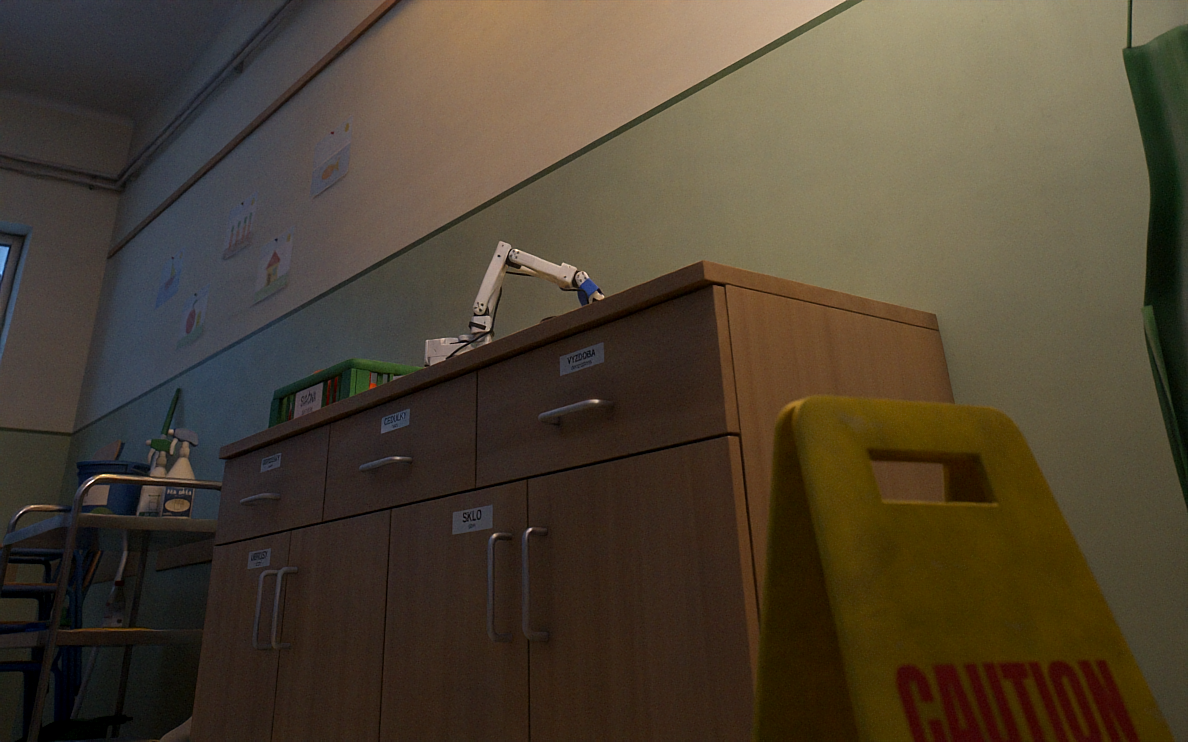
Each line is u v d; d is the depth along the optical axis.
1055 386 1.369
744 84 2.016
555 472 1.453
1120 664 0.713
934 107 1.648
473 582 1.513
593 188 2.312
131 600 3.893
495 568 1.482
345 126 3.550
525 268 2.036
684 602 1.187
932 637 0.680
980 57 1.606
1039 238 1.446
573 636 1.316
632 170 2.219
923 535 0.731
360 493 1.850
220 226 4.315
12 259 5.624
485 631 1.459
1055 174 1.454
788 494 0.771
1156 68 1.318
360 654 1.700
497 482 1.537
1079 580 0.749
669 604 1.204
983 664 0.679
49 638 2.720
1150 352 1.224
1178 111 1.274
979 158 1.557
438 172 2.918
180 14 5.141
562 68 2.556
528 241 2.458
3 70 5.594
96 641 2.801
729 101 2.036
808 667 0.744
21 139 5.723
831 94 1.829
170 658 3.445
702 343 1.282
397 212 3.051
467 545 1.551
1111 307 1.341
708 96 2.091
